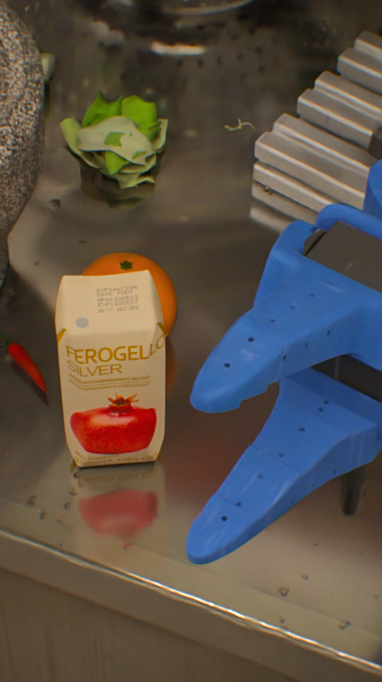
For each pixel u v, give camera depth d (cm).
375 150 47.0
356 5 92.6
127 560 68.4
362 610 67.1
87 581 69.4
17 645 80.1
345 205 41.0
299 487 40.8
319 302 37.0
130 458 70.8
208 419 73.3
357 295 37.7
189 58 89.4
